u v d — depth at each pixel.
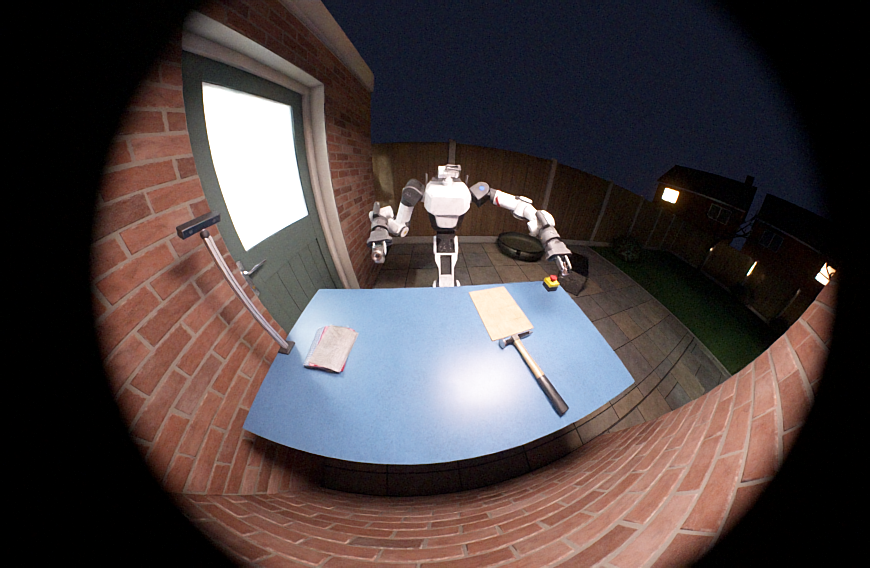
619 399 0.874
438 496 0.437
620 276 2.657
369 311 0.664
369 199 1.798
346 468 0.481
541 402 0.399
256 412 0.201
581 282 1.974
